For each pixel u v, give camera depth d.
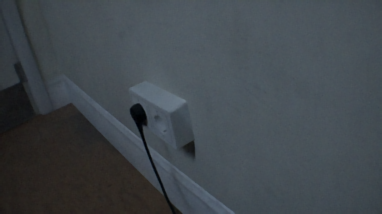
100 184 0.909
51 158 1.077
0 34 1.196
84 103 1.203
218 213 0.576
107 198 0.850
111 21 0.634
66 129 1.253
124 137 0.906
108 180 0.920
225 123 0.442
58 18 1.044
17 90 1.316
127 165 0.971
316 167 0.326
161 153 0.725
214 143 0.494
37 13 1.270
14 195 0.916
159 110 0.517
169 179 0.723
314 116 0.300
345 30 0.233
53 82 1.405
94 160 1.025
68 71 1.280
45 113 1.419
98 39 0.756
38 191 0.920
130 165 0.969
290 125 0.334
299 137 0.330
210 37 0.385
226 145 0.466
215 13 0.357
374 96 0.234
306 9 0.255
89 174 0.961
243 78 0.367
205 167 0.560
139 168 0.913
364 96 0.243
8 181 0.989
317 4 0.244
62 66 1.359
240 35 0.339
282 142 0.357
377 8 0.201
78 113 1.366
